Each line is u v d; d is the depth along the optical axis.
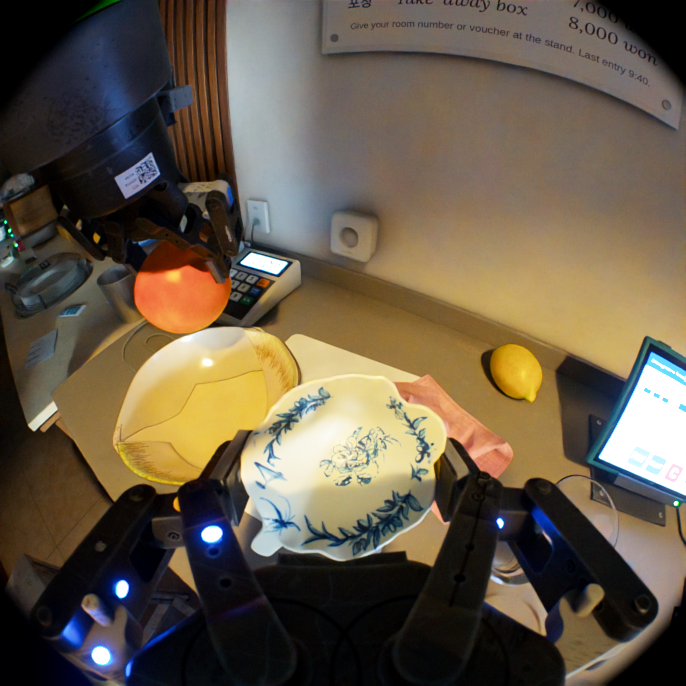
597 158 0.253
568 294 0.383
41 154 0.060
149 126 0.100
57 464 1.027
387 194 0.447
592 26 0.133
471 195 0.380
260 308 0.502
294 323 0.516
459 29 0.225
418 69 0.296
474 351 0.486
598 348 0.398
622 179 0.247
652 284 0.292
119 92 0.066
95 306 0.601
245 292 0.514
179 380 0.374
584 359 0.420
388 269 0.539
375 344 0.486
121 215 0.145
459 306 0.507
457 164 0.362
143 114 0.093
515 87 0.254
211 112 0.503
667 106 0.139
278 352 0.381
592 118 0.225
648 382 0.241
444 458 0.096
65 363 0.455
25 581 0.199
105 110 0.067
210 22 0.338
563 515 0.060
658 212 0.237
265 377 0.388
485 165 0.343
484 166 0.344
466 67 0.267
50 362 0.452
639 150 0.211
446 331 0.522
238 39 0.354
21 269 0.800
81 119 0.062
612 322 0.361
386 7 0.237
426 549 0.259
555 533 0.057
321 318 0.530
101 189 0.101
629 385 0.254
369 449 0.127
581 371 0.425
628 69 0.145
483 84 0.272
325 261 0.604
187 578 0.217
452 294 0.500
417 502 0.099
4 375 1.359
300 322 0.519
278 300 0.545
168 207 0.148
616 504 0.267
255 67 0.386
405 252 0.498
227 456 0.096
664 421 0.232
